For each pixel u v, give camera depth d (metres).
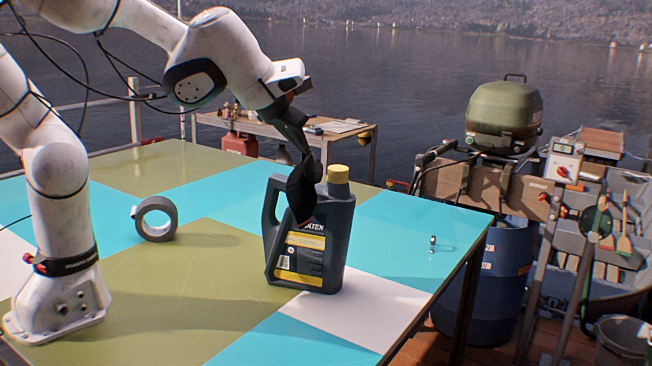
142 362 0.800
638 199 5.403
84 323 0.874
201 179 1.754
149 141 2.526
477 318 2.192
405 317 0.984
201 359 0.822
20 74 0.747
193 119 2.803
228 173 1.839
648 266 3.845
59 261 0.850
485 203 2.020
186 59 0.758
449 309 2.260
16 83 0.732
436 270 1.185
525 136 1.880
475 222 1.495
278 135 2.497
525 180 1.903
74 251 0.863
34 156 0.729
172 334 0.883
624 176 5.904
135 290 1.018
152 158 1.978
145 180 1.710
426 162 1.722
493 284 2.127
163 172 1.809
